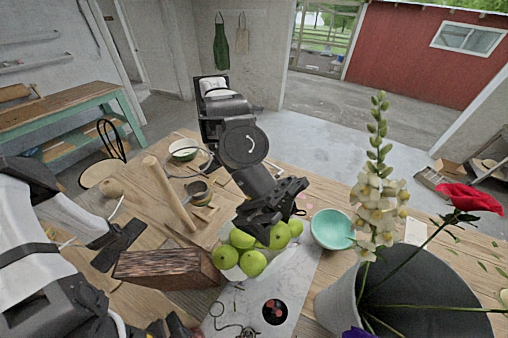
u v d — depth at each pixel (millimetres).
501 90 1537
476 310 184
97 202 648
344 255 541
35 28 1277
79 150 2008
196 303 429
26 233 179
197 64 3166
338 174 2043
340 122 2994
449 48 3339
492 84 1601
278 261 409
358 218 187
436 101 4127
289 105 3392
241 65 2871
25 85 1372
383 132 148
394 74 4236
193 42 2858
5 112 1245
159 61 2961
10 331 132
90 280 443
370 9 3584
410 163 2247
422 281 266
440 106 4104
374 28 3794
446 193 214
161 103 3352
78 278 197
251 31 2409
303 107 3359
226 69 3052
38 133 1586
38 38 1278
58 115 1324
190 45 2836
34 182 236
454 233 590
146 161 320
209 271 351
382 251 282
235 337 361
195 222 599
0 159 187
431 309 244
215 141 280
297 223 559
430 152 2393
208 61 3095
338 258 534
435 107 4007
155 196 690
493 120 1724
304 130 2727
